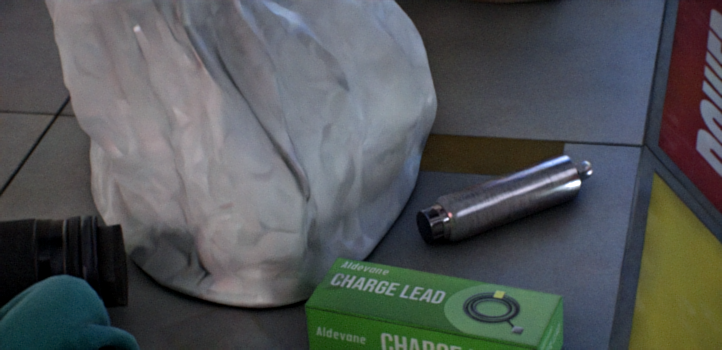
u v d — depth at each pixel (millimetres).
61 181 1181
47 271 998
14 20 1399
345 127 1055
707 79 1322
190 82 1026
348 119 1055
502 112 1218
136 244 1080
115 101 1053
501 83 1254
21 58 1341
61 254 1002
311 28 1071
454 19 1346
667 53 1285
